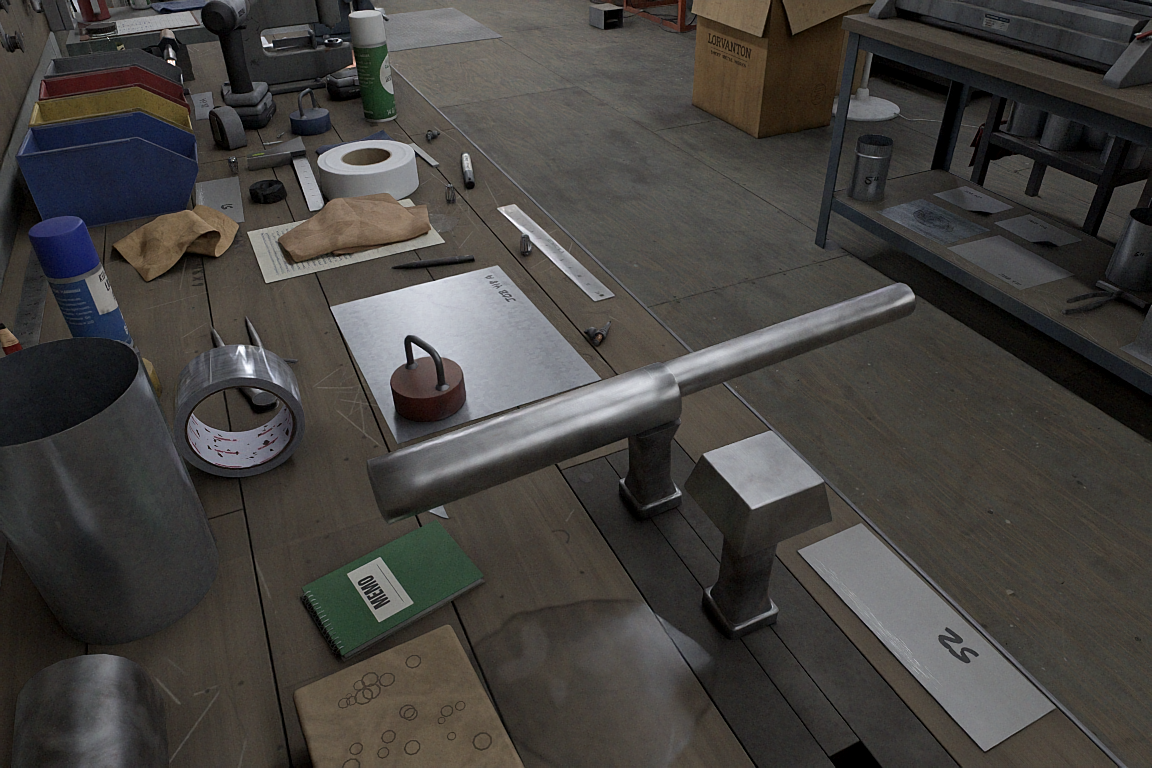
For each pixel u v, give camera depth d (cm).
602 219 327.1
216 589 65.0
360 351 92.9
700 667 58.5
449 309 100.2
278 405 84.9
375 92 156.6
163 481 58.2
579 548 68.1
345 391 86.8
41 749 46.1
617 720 55.3
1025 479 199.7
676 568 66.1
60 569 55.6
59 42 324.1
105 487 53.7
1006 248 256.6
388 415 83.1
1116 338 213.5
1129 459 204.9
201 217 114.8
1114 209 329.3
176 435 70.6
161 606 60.8
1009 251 254.9
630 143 398.7
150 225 114.1
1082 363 240.0
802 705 55.9
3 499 51.7
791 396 229.1
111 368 60.8
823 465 205.3
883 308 70.6
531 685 57.6
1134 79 193.3
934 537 184.7
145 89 143.1
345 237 111.9
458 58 537.9
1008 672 57.4
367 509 72.2
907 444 211.4
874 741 53.6
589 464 76.7
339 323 98.0
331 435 80.8
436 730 48.5
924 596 63.2
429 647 53.3
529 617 62.4
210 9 142.6
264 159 139.8
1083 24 203.2
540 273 107.6
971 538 184.2
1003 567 177.0
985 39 233.2
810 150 387.7
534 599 63.8
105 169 118.6
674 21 612.4
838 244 306.0
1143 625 163.6
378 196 120.8
